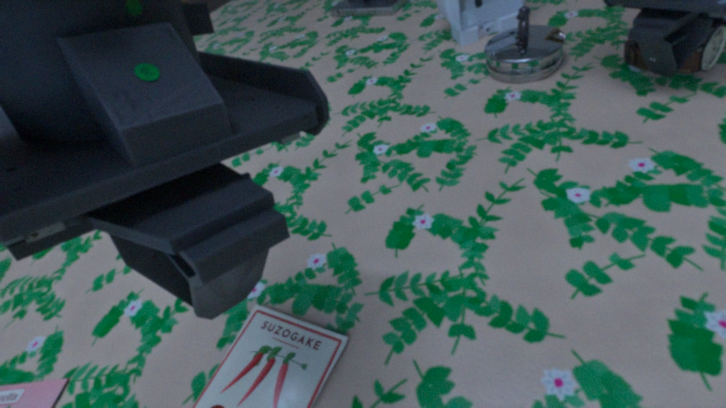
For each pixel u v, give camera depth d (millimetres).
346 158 368
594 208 254
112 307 315
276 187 367
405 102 409
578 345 199
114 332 295
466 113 365
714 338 185
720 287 200
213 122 92
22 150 100
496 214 273
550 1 479
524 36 365
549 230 252
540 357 200
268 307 271
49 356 296
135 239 88
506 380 197
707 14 315
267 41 671
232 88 140
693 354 183
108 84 82
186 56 93
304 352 236
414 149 349
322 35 617
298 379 224
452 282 245
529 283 230
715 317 191
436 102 393
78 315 319
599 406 179
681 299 201
